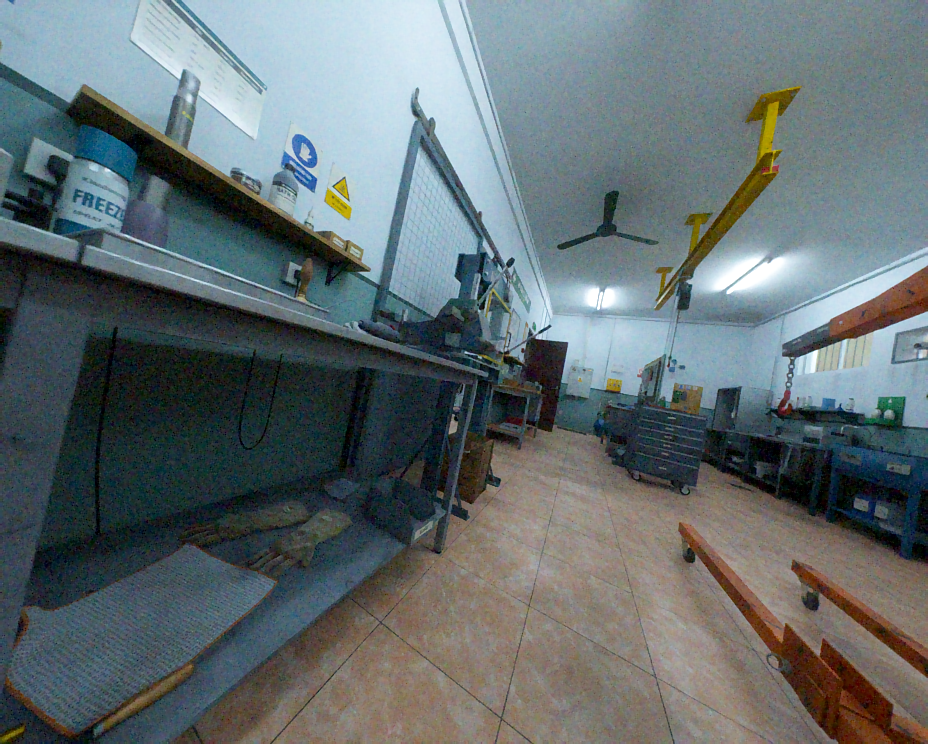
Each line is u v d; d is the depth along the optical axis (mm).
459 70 1977
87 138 385
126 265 249
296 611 602
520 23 1897
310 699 605
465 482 1754
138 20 696
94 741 365
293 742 534
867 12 1543
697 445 2901
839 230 3093
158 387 843
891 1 1489
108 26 660
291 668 656
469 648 793
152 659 464
